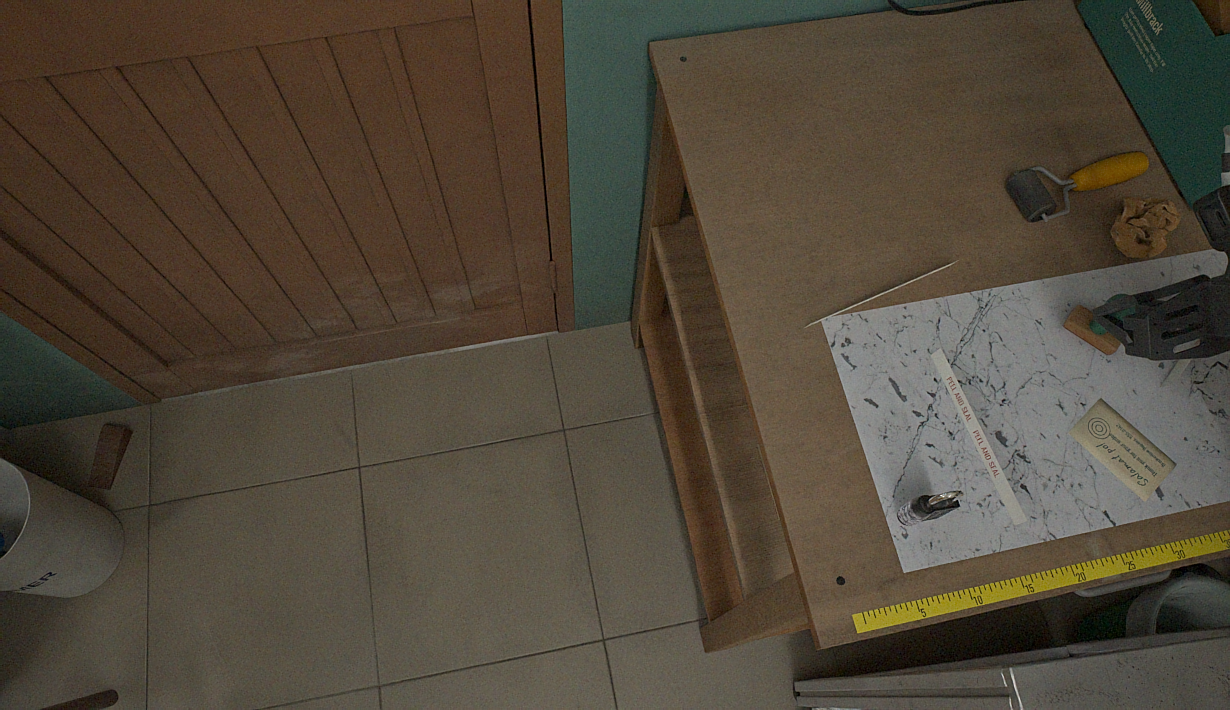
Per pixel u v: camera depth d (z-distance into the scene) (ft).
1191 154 2.812
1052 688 2.200
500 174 3.843
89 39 2.640
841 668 4.709
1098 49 3.171
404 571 4.862
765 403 2.550
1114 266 2.780
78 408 5.073
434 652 4.685
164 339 4.583
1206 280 2.181
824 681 3.998
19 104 2.875
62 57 2.682
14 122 2.945
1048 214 2.810
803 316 2.673
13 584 4.132
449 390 5.324
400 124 3.386
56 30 2.584
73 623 4.688
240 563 4.851
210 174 3.423
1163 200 2.694
